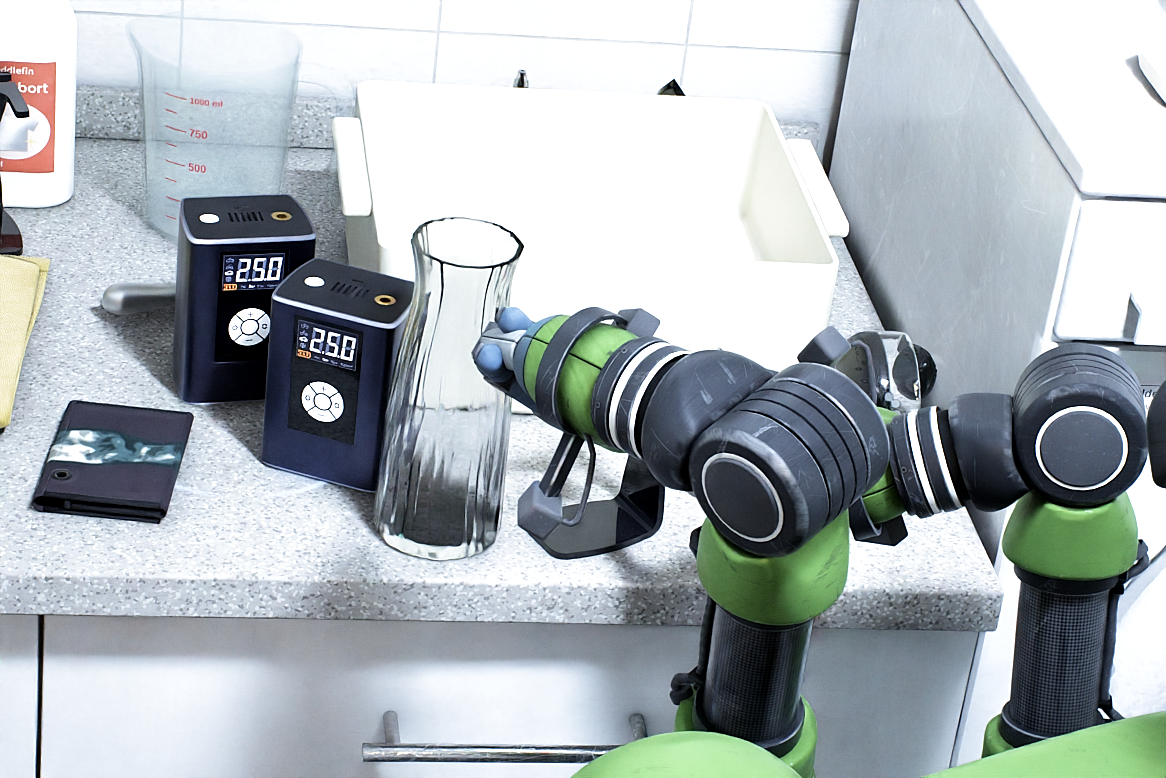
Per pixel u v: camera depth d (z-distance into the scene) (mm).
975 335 1872
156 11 2162
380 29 2193
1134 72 1807
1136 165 1678
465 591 1711
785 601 1356
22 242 2016
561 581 1719
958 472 1528
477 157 2081
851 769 1854
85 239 2042
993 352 1832
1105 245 1696
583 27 2215
